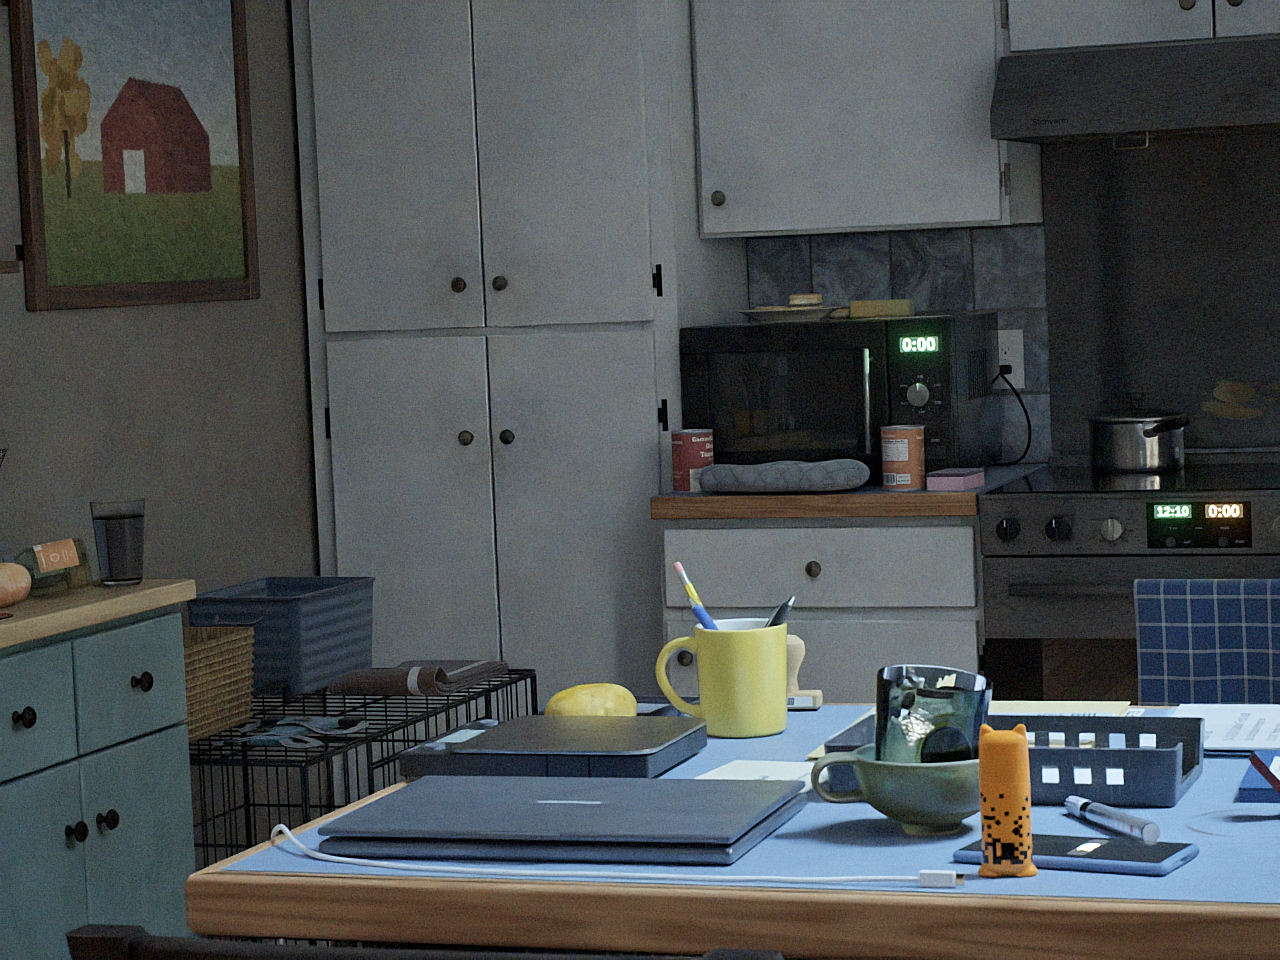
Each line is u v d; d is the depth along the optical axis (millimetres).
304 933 2049
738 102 5516
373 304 5639
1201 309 5570
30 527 4777
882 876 1939
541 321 5527
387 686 4854
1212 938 1838
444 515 5625
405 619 5670
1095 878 1934
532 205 5514
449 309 5587
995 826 1944
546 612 5572
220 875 2071
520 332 5565
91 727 4059
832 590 5214
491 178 5537
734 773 2377
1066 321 5657
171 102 5224
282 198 5661
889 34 5410
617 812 2117
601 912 1973
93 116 4966
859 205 5455
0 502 4693
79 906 4021
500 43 5509
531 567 5574
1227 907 1838
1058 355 5667
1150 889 1894
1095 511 5017
